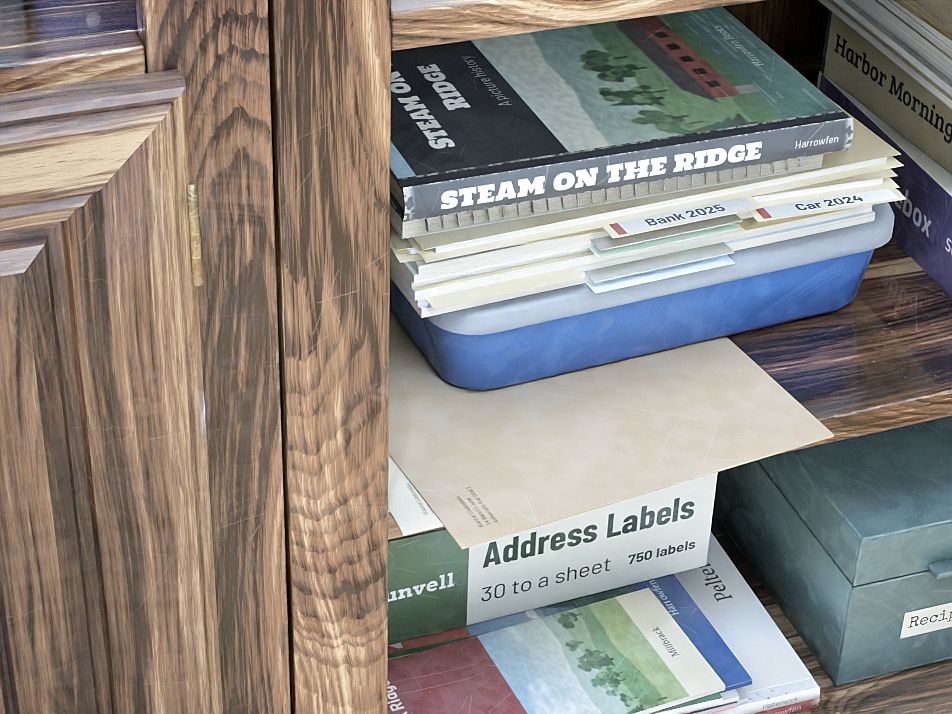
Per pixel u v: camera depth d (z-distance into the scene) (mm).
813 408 1090
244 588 968
